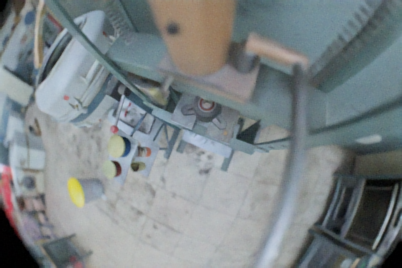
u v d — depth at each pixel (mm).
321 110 172
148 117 966
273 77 190
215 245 874
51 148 1138
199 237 910
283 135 1191
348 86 412
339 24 231
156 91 152
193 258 811
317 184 1006
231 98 173
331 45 321
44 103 197
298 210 939
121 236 851
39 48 291
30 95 1319
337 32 261
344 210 689
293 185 68
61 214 765
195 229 941
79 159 1124
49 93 199
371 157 730
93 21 272
